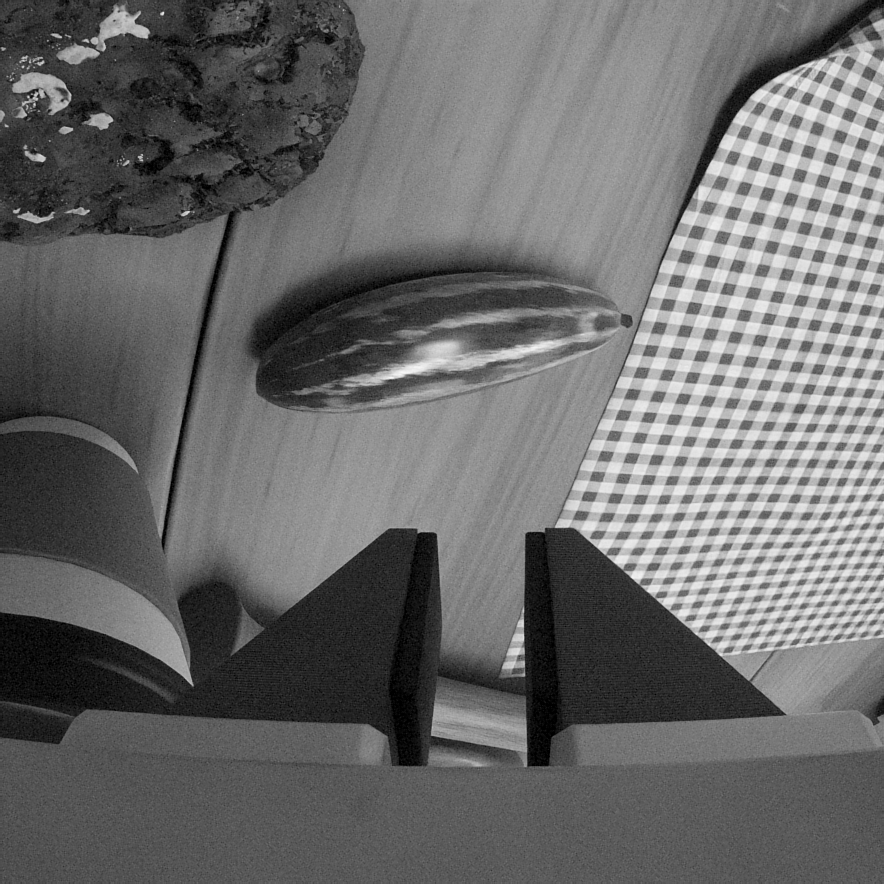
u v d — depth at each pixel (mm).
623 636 76
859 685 367
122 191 158
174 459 217
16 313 183
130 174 155
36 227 161
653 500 259
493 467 240
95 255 180
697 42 177
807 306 229
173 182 160
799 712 367
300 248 190
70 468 171
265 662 73
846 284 228
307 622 80
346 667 73
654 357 228
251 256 189
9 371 191
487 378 187
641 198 200
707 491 263
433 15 163
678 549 274
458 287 183
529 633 81
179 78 145
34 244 165
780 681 345
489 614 275
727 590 296
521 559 264
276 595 251
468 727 262
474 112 179
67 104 143
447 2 161
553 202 196
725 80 184
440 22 164
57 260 178
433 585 92
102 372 197
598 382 230
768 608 309
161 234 172
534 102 180
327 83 157
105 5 133
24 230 160
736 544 281
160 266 185
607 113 185
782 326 232
